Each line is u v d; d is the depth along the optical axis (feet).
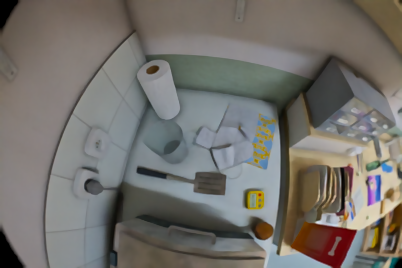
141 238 0.731
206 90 2.092
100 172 1.072
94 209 0.916
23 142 0.283
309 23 0.819
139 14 1.006
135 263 0.597
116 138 1.328
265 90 1.852
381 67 0.676
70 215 0.594
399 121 1.067
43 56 0.329
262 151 1.692
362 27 0.502
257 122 1.865
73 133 0.726
